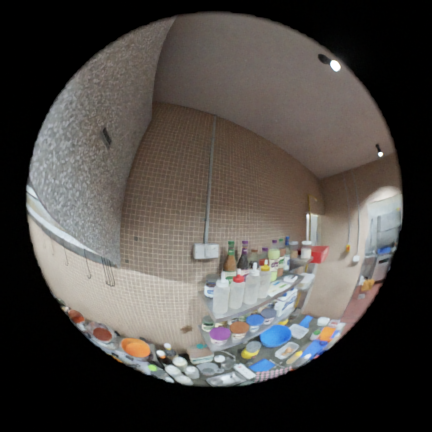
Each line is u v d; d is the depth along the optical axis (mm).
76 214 124
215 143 700
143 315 329
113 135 229
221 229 612
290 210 906
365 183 654
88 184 167
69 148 72
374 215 907
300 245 919
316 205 1248
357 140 426
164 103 603
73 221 111
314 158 1048
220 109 692
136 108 300
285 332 408
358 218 764
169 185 544
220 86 497
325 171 1249
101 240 236
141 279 398
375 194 452
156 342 264
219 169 674
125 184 440
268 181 835
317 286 1099
